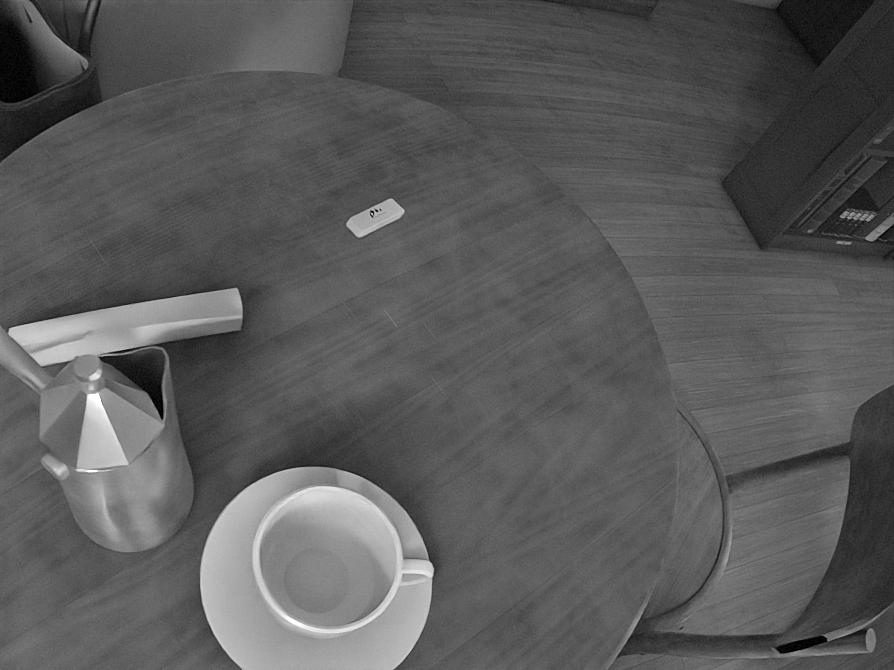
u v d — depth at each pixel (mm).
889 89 1167
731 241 1737
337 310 593
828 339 1706
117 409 373
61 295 565
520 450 581
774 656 659
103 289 571
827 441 1594
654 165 1774
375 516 471
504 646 536
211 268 589
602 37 1964
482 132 684
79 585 505
